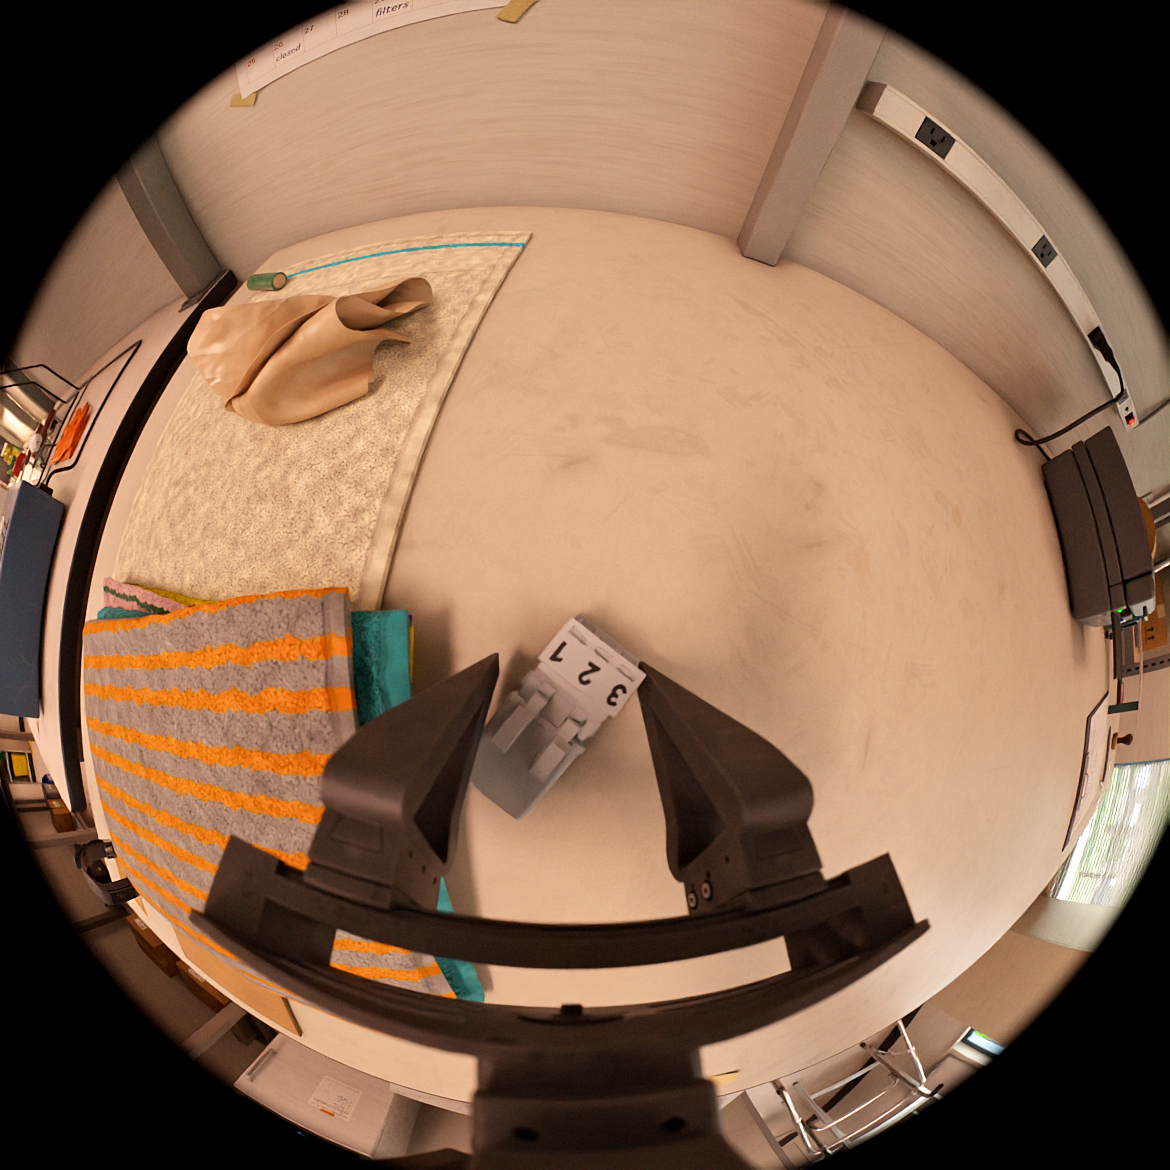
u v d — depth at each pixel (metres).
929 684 0.154
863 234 0.196
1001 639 0.169
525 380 0.175
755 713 0.144
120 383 0.163
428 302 0.177
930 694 0.153
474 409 0.168
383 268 0.195
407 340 0.166
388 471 0.152
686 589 0.155
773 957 0.110
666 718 0.105
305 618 0.101
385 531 0.145
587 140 0.172
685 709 0.099
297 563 0.137
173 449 0.144
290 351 0.107
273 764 0.088
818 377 0.201
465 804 0.125
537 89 0.114
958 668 0.159
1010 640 0.170
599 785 0.132
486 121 0.145
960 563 0.178
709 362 0.191
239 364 0.124
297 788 0.087
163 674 0.086
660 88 0.108
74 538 0.114
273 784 0.086
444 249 0.203
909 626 0.161
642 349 0.188
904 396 0.213
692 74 0.087
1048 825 0.125
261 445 0.150
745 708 0.144
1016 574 0.187
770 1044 0.085
